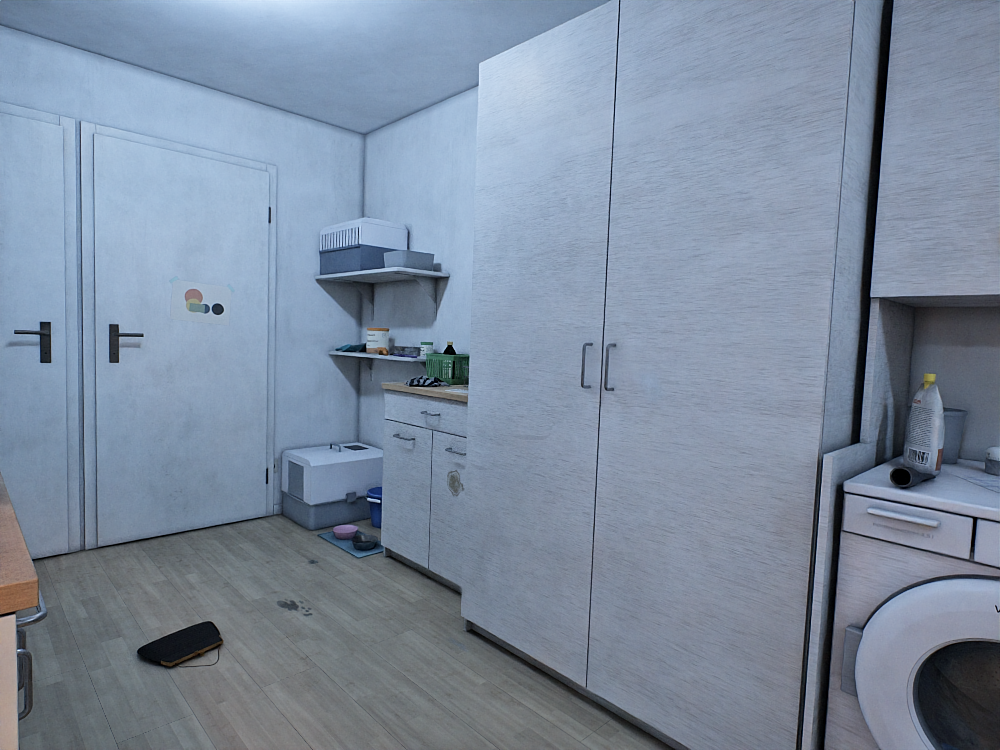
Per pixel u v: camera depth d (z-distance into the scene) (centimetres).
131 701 173.2
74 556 278.7
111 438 289.6
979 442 154.7
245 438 334.9
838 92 124.6
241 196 323.6
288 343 351.4
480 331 209.5
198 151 308.3
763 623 138.3
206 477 321.8
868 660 118.1
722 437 144.8
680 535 153.6
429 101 318.0
